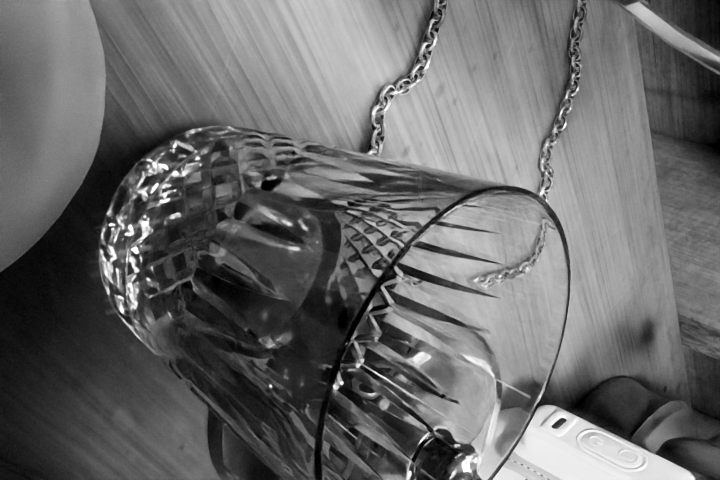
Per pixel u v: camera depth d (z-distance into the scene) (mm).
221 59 232
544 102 356
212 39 228
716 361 875
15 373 218
